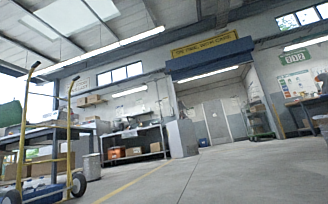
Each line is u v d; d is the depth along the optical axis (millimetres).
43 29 4542
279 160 1429
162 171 1954
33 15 3870
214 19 4804
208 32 4986
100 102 5333
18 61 5501
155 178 1578
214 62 4536
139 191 1177
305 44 3645
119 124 4554
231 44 4281
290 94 3856
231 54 4258
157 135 4603
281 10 4485
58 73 6235
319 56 3878
